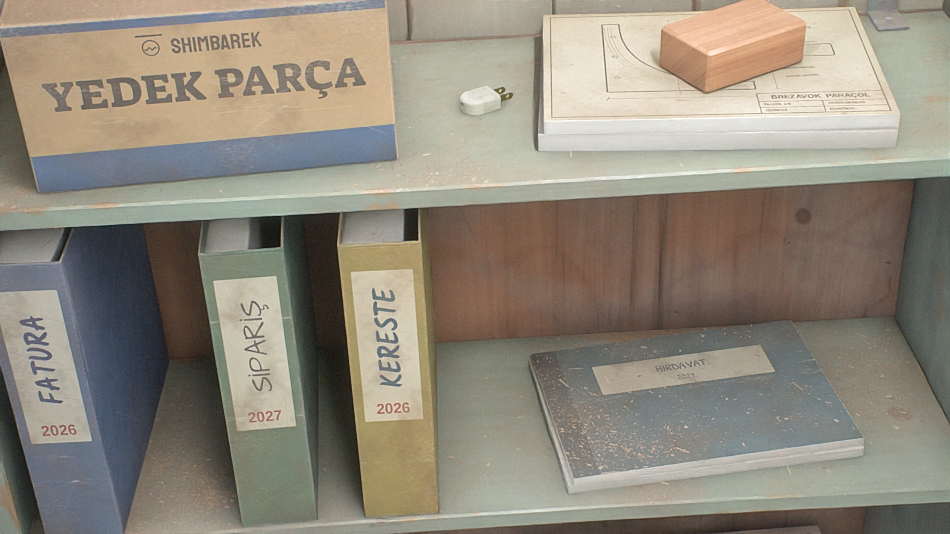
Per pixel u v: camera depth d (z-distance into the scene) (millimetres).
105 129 1205
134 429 1475
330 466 1492
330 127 1232
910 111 1299
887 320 1667
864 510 1841
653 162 1242
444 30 1459
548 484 1458
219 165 1238
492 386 1591
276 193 1220
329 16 1178
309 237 1575
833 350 1624
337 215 1561
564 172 1233
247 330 1295
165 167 1232
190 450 1521
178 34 1169
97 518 1406
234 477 1484
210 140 1224
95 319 1344
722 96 1272
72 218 1218
